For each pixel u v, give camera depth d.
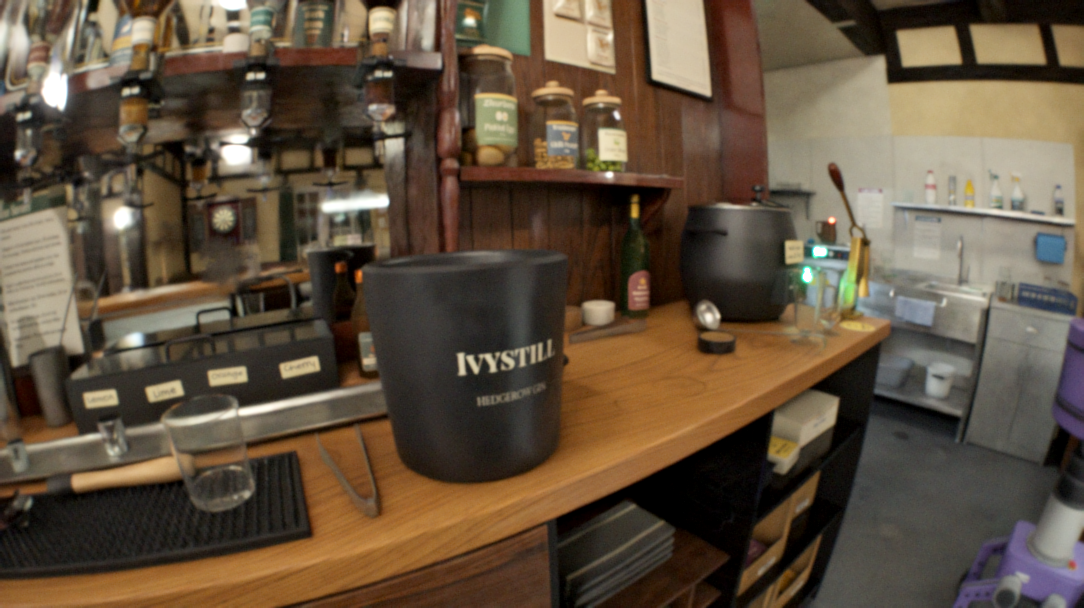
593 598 0.687
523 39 0.925
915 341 2.694
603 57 1.033
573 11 0.961
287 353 0.627
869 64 2.558
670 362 0.781
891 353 2.874
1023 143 1.727
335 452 0.478
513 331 0.397
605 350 0.868
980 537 1.257
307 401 0.604
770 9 2.167
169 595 0.225
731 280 0.985
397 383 0.411
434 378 0.392
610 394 0.648
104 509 0.280
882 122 2.613
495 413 0.409
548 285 0.416
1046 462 1.552
